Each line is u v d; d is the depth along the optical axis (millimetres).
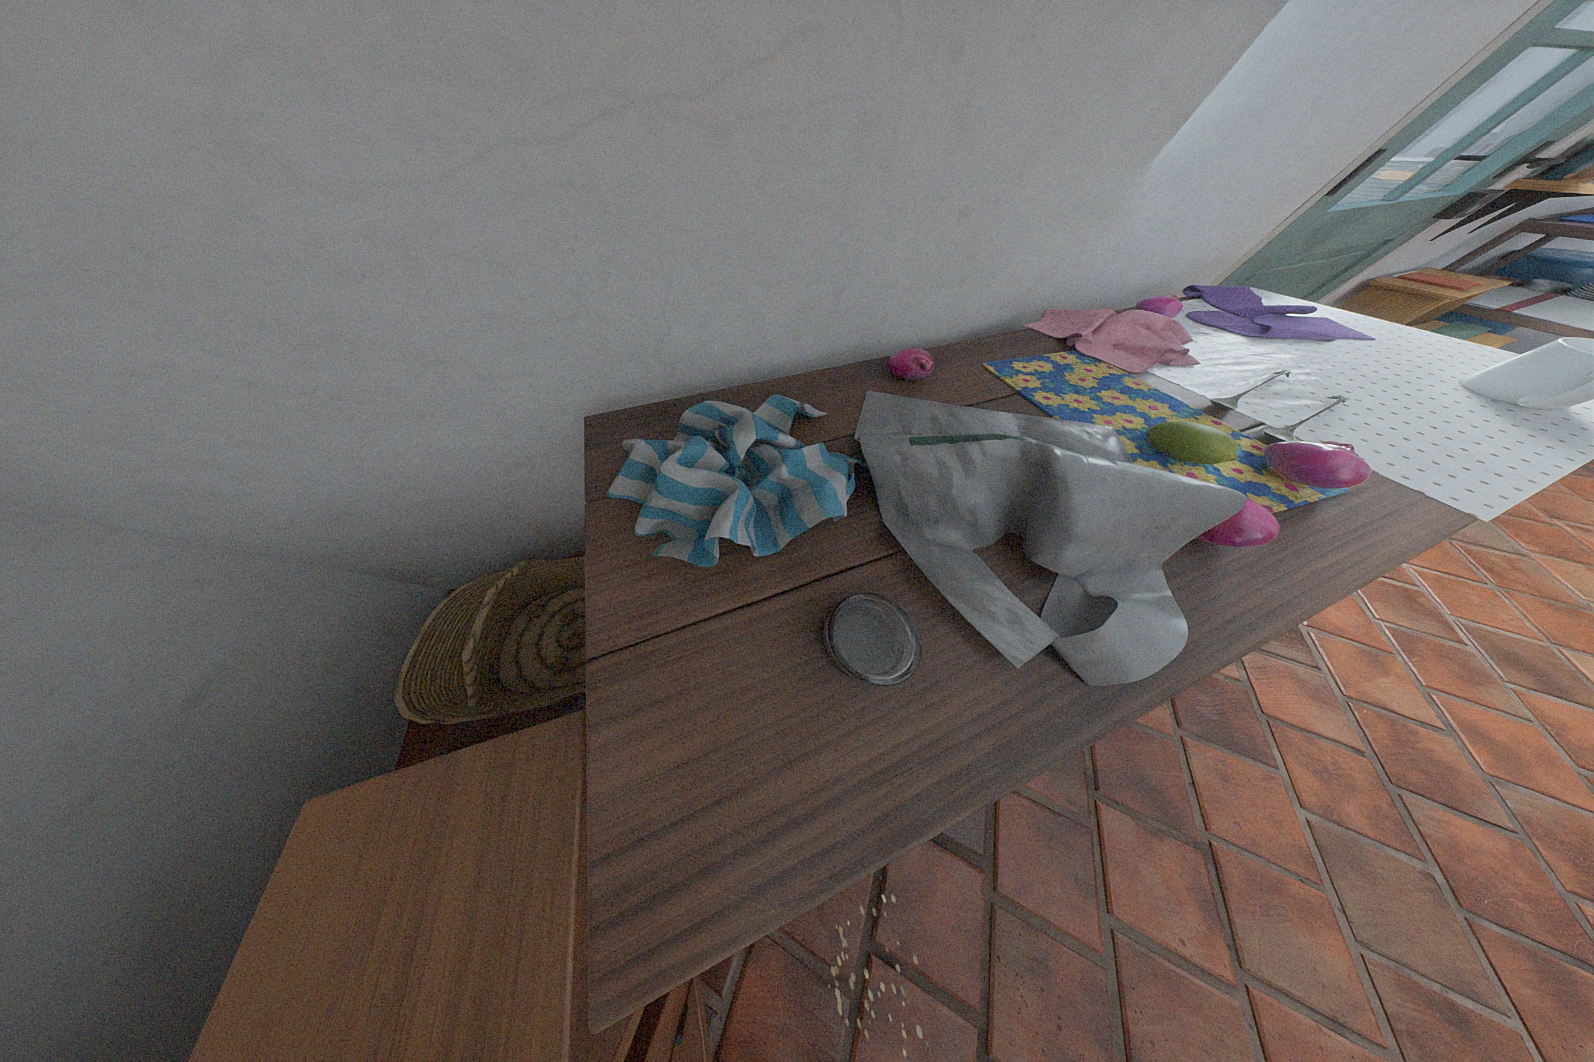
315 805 315
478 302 400
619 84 298
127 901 400
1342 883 579
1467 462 403
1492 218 1198
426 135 286
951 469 325
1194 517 288
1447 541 1034
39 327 305
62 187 252
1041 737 231
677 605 297
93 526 465
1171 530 292
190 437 419
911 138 406
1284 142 600
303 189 289
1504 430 442
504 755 338
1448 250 1329
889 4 311
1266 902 566
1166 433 395
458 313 403
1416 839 615
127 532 490
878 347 701
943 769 221
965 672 259
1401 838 614
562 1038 233
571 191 346
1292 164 652
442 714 620
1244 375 540
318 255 324
